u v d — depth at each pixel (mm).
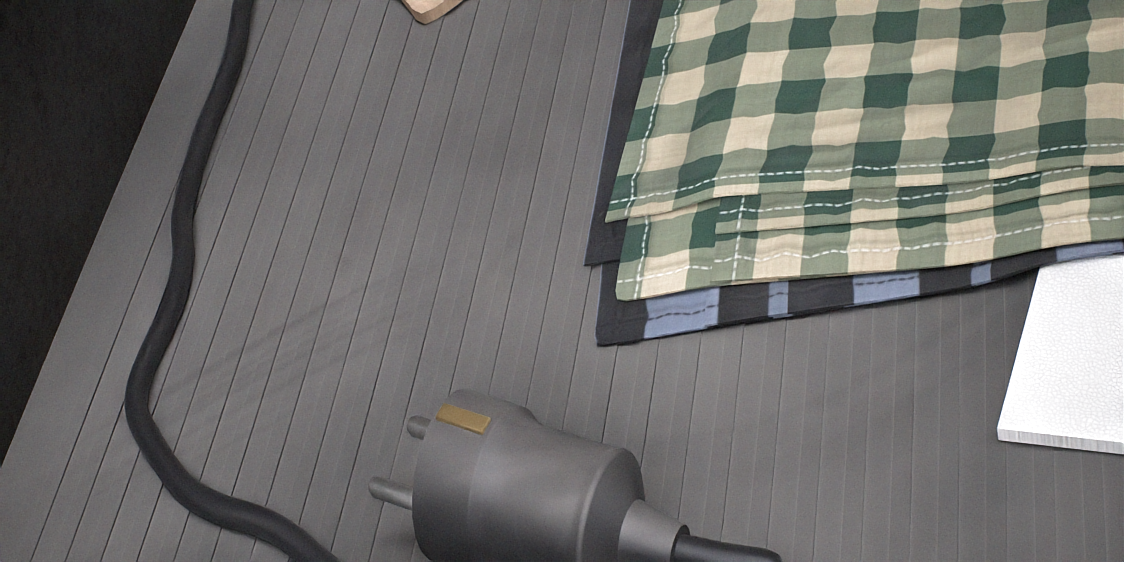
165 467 560
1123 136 535
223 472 562
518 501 480
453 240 606
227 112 687
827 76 594
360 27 701
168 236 648
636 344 553
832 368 526
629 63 638
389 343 582
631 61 638
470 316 580
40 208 804
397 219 620
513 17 679
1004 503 478
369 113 664
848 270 541
